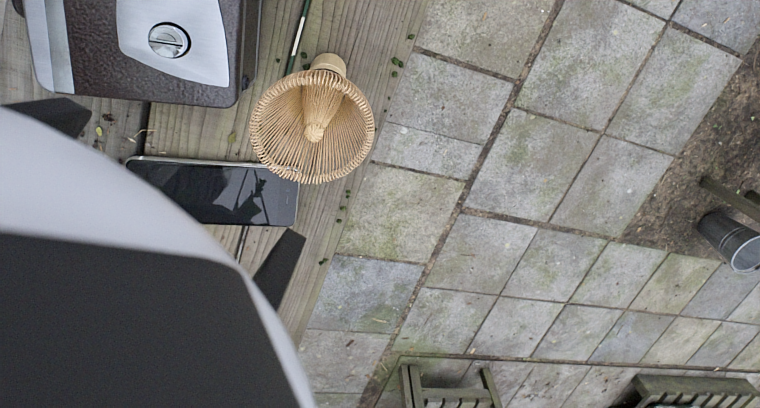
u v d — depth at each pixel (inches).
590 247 62.71
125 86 7.24
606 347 76.45
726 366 91.15
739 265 61.43
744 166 62.14
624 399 87.04
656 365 83.95
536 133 50.70
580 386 80.54
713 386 88.25
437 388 63.64
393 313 59.82
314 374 62.06
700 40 50.09
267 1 9.13
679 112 54.29
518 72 46.39
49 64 6.77
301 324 13.83
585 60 47.60
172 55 7.02
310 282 13.08
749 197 64.62
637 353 79.81
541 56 46.10
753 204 53.61
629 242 64.44
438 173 50.30
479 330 66.06
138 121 9.75
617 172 56.76
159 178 10.09
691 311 77.33
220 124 10.15
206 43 7.25
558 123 50.72
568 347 73.67
